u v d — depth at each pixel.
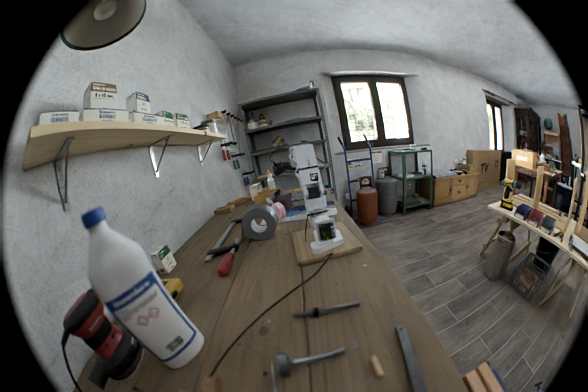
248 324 0.256
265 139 2.126
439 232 1.592
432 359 0.131
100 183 0.290
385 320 0.215
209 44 0.990
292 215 0.709
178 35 0.545
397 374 0.133
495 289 0.698
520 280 0.570
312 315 0.258
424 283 1.069
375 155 2.245
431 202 2.187
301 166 0.438
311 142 1.856
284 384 0.153
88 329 0.092
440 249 1.345
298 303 0.288
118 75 0.266
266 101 1.784
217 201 1.110
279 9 0.814
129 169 0.414
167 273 0.438
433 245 1.432
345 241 0.429
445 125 2.046
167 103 0.610
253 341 0.222
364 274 0.322
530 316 0.322
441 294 0.917
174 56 0.579
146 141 0.443
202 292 0.346
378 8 0.758
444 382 0.095
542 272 0.426
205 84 1.010
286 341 0.218
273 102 1.898
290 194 0.768
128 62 0.287
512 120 1.818
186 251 0.569
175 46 0.555
